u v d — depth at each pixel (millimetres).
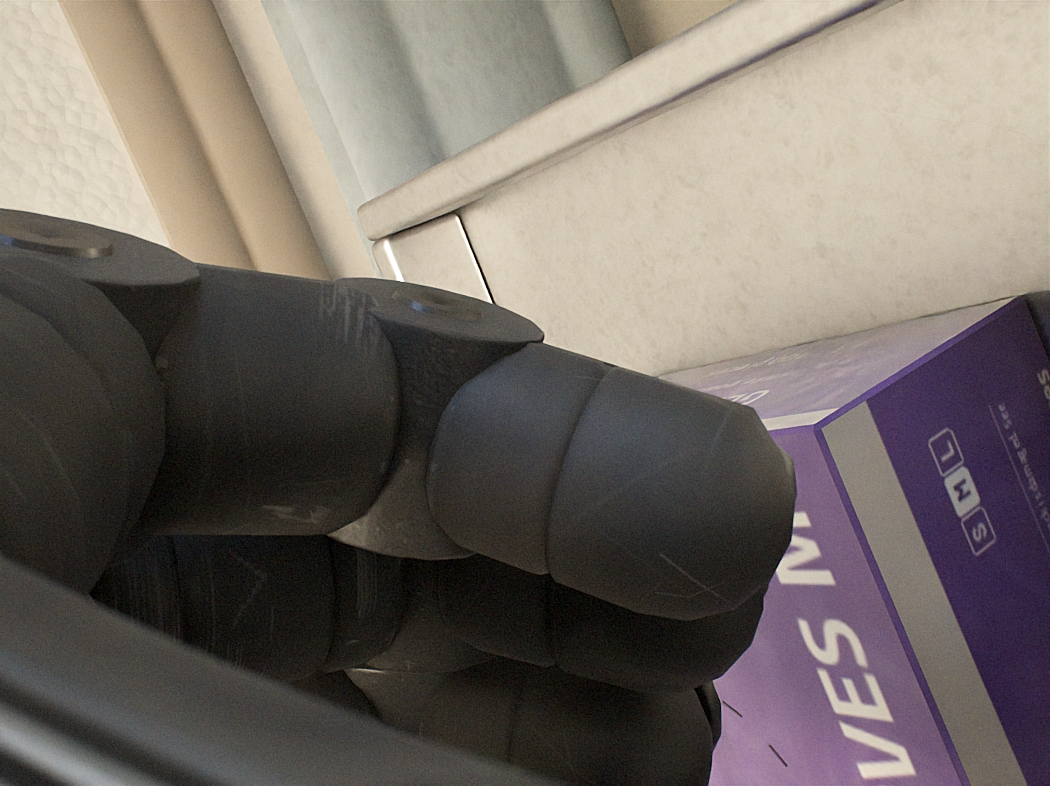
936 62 233
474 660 114
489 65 469
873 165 252
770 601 228
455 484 86
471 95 462
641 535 82
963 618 214
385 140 440
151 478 71
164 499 79
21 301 63
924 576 210
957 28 227
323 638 105
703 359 315
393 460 88
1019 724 217
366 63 439
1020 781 215
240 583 100
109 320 69
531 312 367
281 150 440
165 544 98
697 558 82
